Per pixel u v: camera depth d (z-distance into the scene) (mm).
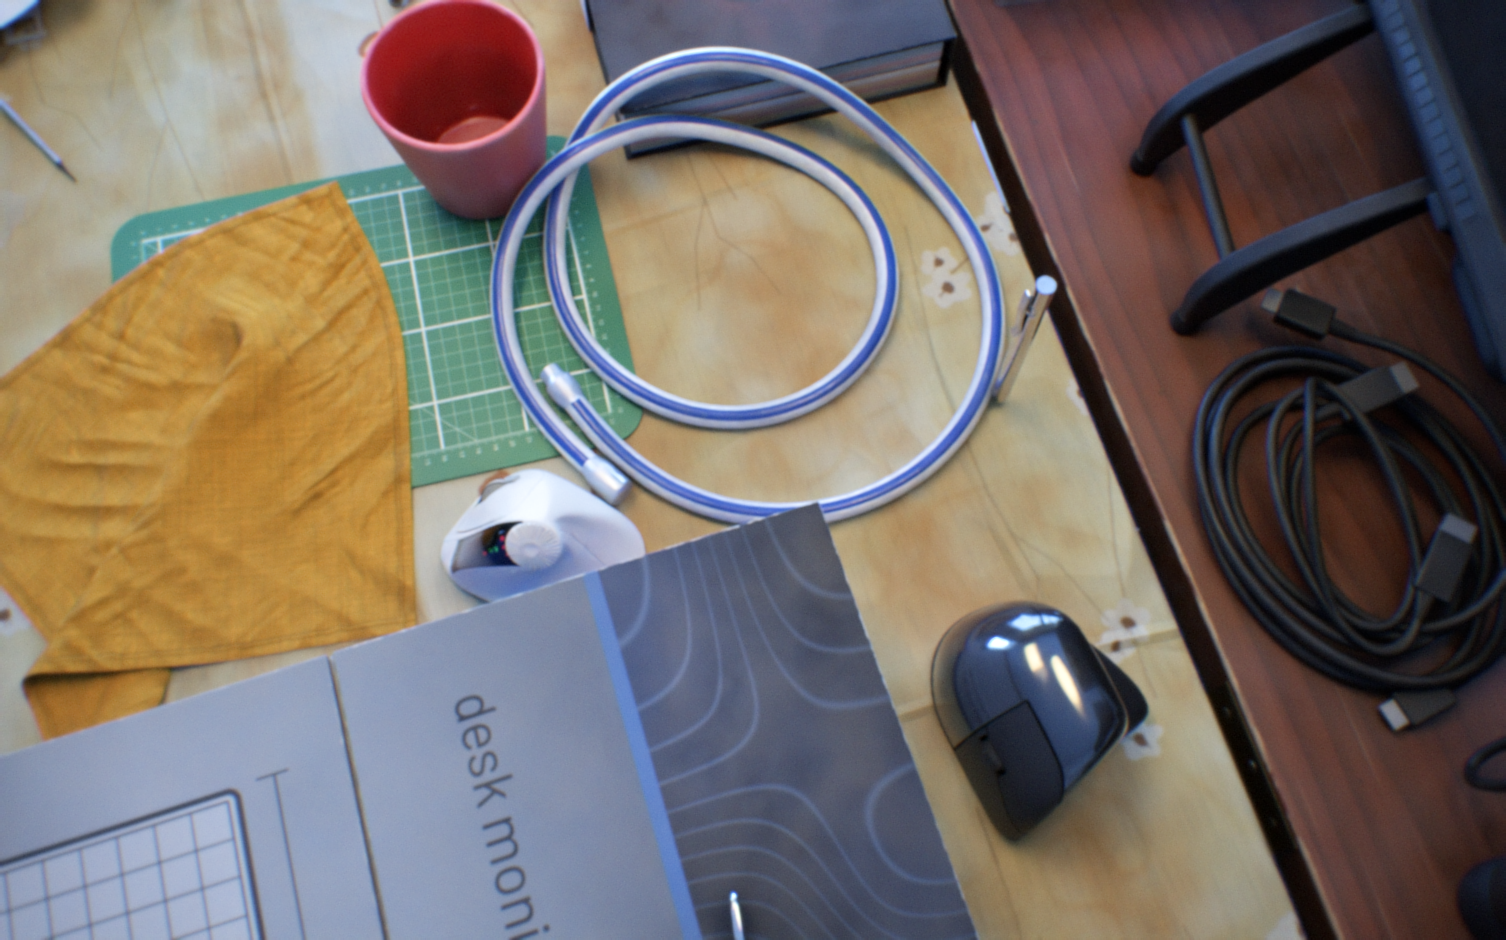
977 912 692
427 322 819
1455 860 692
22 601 754
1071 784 649
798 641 608
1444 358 801
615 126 817
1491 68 602
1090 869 700
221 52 899
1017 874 699
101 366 808
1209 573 751
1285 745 715
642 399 787
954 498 778
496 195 812
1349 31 740
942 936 561
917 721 729
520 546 688
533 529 684
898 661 741
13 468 785
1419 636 719
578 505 717
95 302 824
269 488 777
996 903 694
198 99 885
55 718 729
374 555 764
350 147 871
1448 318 811
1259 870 696
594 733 593
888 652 743
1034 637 667
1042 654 661
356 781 590
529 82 817
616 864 572
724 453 789
